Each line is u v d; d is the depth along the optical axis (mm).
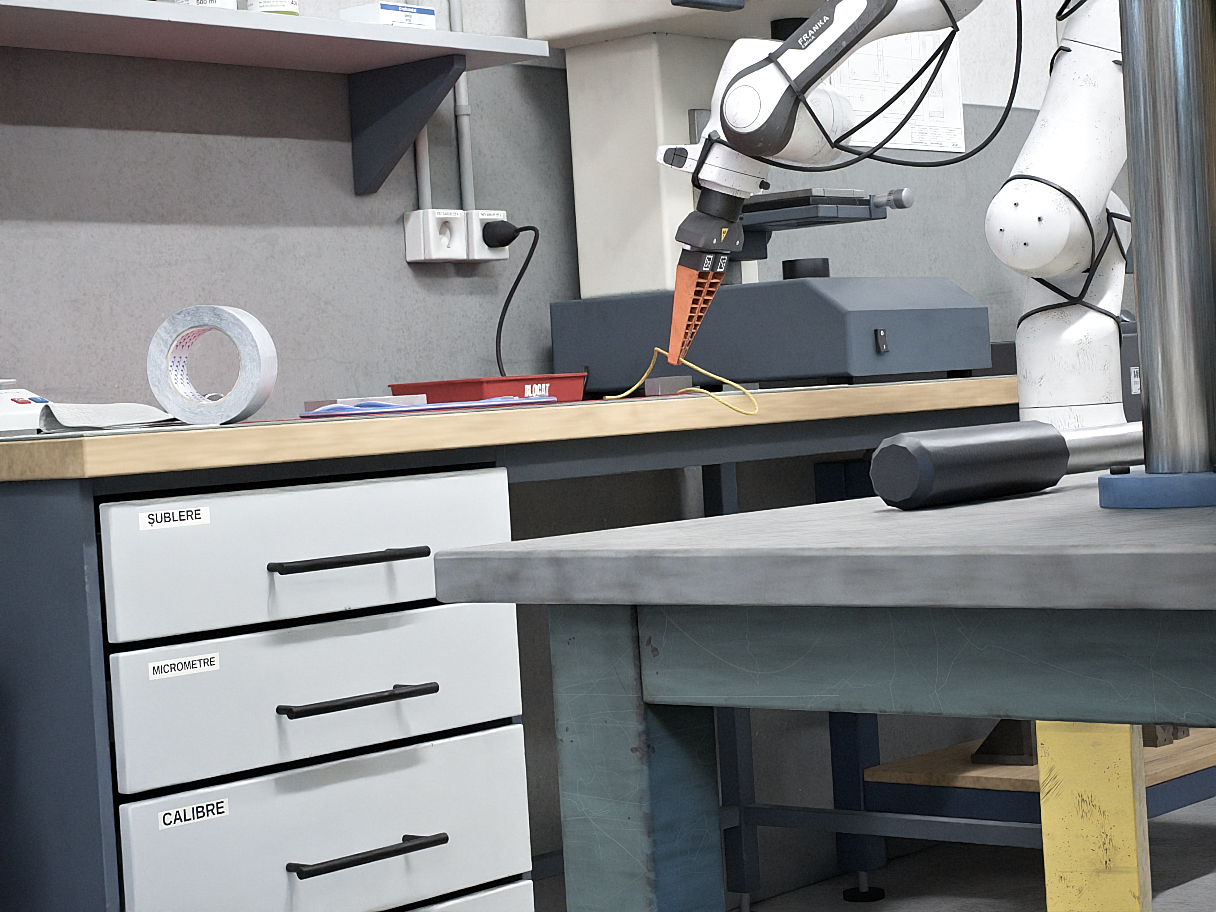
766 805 4010
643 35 3682
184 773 2379
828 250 4399
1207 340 953
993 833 3716
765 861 4206
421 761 2618
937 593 810
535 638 3793
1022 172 2654
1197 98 951
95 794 2331
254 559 2453
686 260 2981
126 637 2332
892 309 3471
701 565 873
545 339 3832
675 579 881
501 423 2697
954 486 1044
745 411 2965
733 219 2990
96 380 3186
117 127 3225
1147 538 786
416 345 3621
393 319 3588
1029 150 2678
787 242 4309
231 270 3362
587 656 950
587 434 2803
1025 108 4914
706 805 961
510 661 2725
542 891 3787
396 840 2587
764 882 4202
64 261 3155
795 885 4267
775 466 4263
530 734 3778
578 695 954
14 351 3093
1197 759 4028
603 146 3743
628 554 895
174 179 3293
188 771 2383
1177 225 953
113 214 3216
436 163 3665
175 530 2380
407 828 2599
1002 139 4846
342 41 3221
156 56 3255
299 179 3460
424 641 2627
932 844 4586
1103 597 771
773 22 3630
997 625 831
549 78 3858
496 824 2700
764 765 4212
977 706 838
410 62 3450
